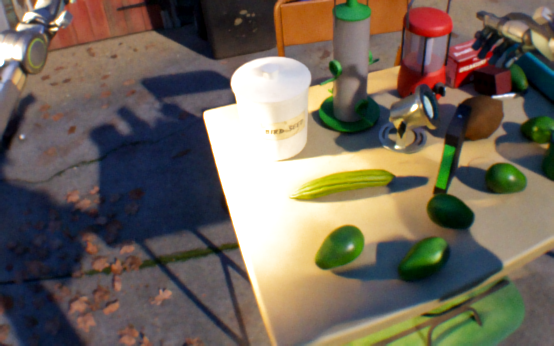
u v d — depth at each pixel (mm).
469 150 874
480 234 701
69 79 2513
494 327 991
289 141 868
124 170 1888
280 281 667
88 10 2745
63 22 683
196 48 2718
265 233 748
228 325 1281
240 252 1522
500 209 740
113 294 1374
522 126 881
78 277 1419
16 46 665
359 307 617
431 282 638
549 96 961
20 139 2047
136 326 1273
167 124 2138
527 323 1158
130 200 1742
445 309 1041
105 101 2319
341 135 945
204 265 1480
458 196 779
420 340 976
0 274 1408
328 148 915
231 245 1549
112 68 2590
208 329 1269
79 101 2331
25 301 1321
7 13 2592
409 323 1021
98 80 2492
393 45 2610
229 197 823
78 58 2716
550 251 1368
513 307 1022
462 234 707
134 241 1565
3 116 630
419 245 644
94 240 1571
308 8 1341
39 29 716
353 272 671
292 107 823
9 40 670
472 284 632
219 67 2528
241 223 769
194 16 2768
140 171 1880
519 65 1053
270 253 713
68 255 1506
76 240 1565
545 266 1321
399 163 864
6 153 1991
